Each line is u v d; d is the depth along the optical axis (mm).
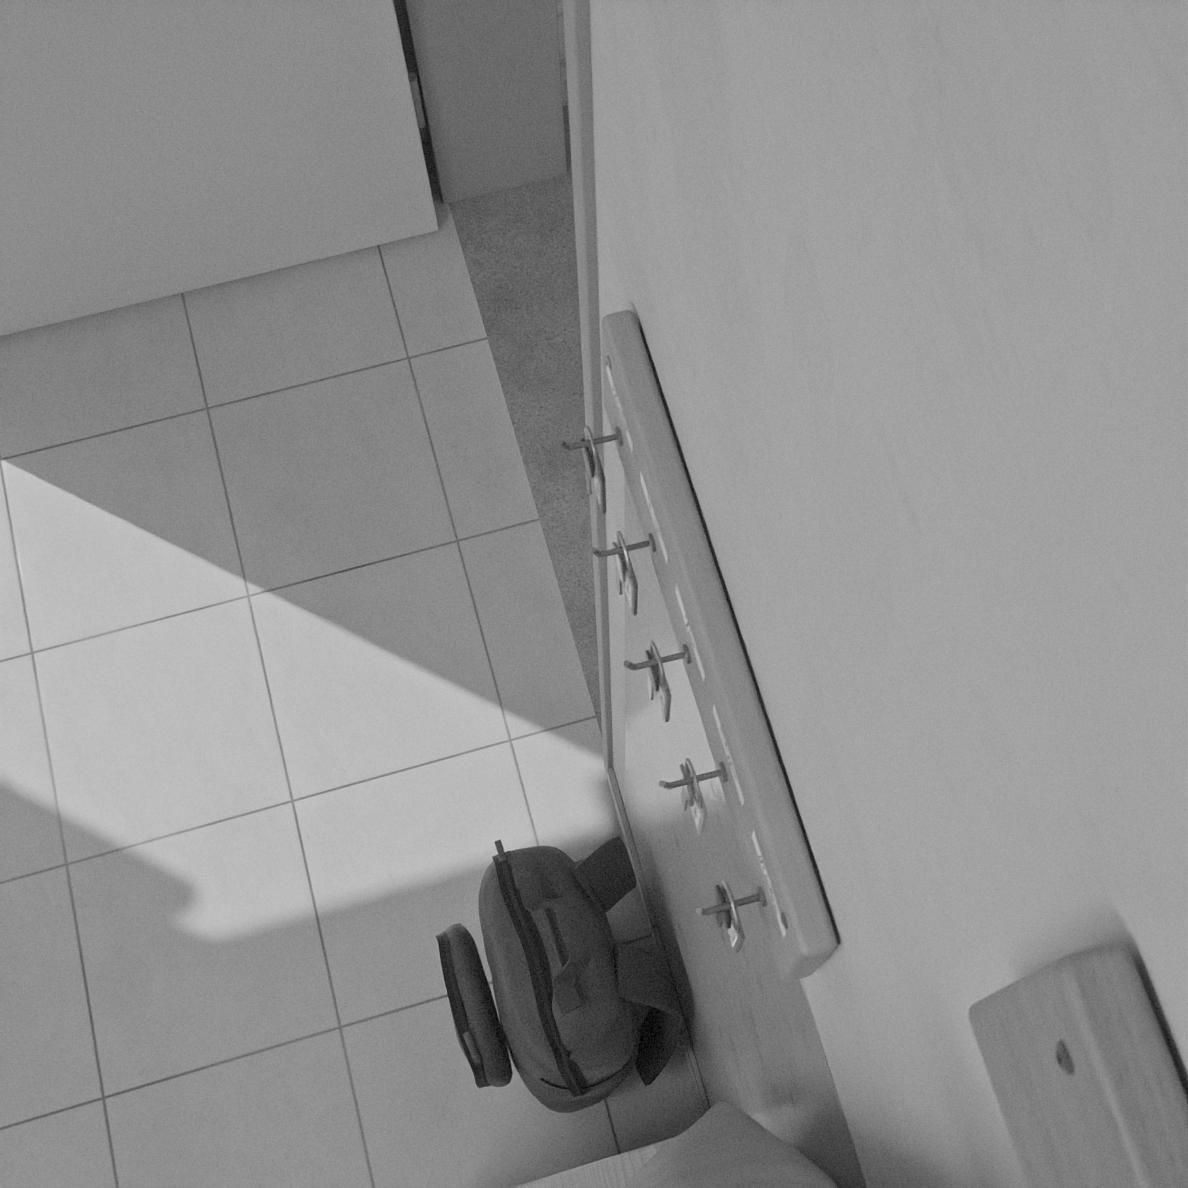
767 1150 818
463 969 1780
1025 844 412
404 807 2110
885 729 529
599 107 777
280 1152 1966
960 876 484
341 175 2211
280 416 2306
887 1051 680
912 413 410
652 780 1497
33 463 2282
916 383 400
